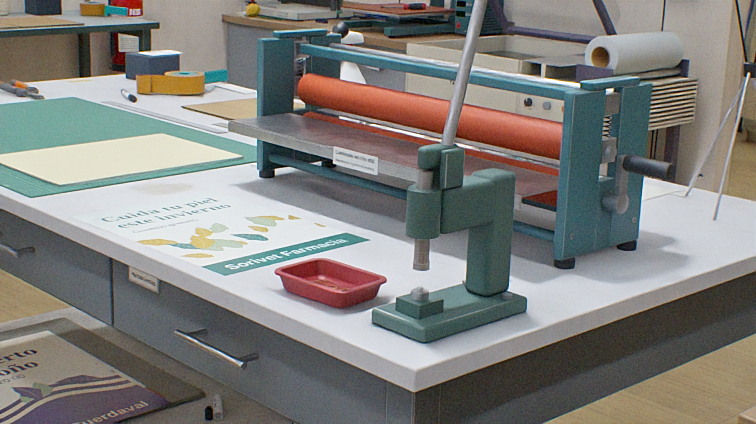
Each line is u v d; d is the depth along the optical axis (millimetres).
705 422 3443
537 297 1673
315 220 2032
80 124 2775
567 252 1803
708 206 2215
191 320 1827
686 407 3542
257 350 1711
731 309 2002
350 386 1567
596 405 3535
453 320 1511
